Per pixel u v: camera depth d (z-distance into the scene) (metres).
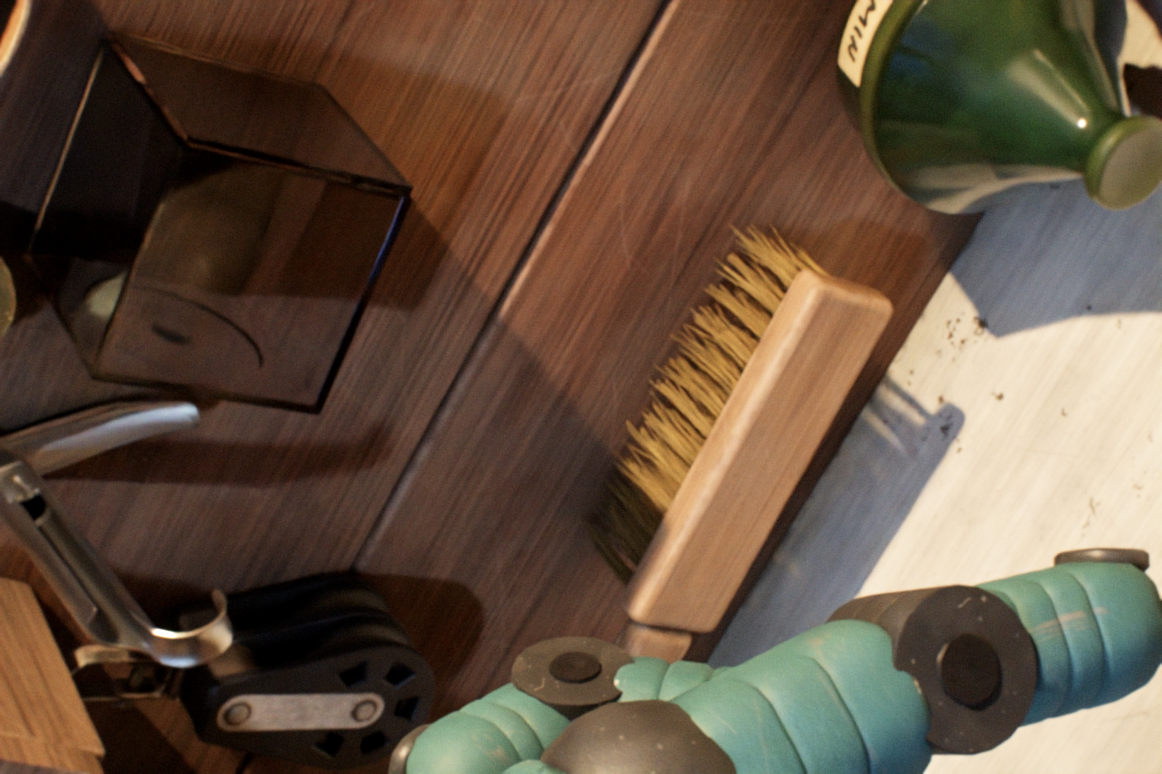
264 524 0.777
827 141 0.807
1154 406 0.781
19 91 0.647
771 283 0.803
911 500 0.860
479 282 0.766
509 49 0.721
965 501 0.839
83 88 0.657
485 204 0.749
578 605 0.875
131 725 0.797
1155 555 0.766
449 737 0.233
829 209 0.826
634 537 0.826
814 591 0.889
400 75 0.706
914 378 0.874
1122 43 0.752
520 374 0.797
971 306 0.859
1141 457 0.780
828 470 0.899
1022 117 0.717
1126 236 0.808
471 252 0.757
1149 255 0.798
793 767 0.202
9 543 0.730
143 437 0.721
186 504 0.756
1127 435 0.787
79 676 0.774
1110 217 0.816
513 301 0.777
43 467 0.708
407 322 0.760
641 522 0.819
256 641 0.767
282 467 0.768
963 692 0.211
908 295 0.870
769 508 0.806
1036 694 0.218
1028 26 0.719
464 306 0.768
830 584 0.883
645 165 0.773
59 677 0.698
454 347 0.776
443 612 0.841
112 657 0.740
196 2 0.659
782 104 0.788
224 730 0.754
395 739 0.795
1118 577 0.223
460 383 0.787
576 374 0.809
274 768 0.843
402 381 0.773
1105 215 0.818
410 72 0.707
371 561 0.810
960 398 0.852
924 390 0.868
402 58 0.703
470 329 0.775
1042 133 0.715
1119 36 0.747
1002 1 0.720
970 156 0.736
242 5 0.667
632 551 0.831
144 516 0.751
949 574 0.836
